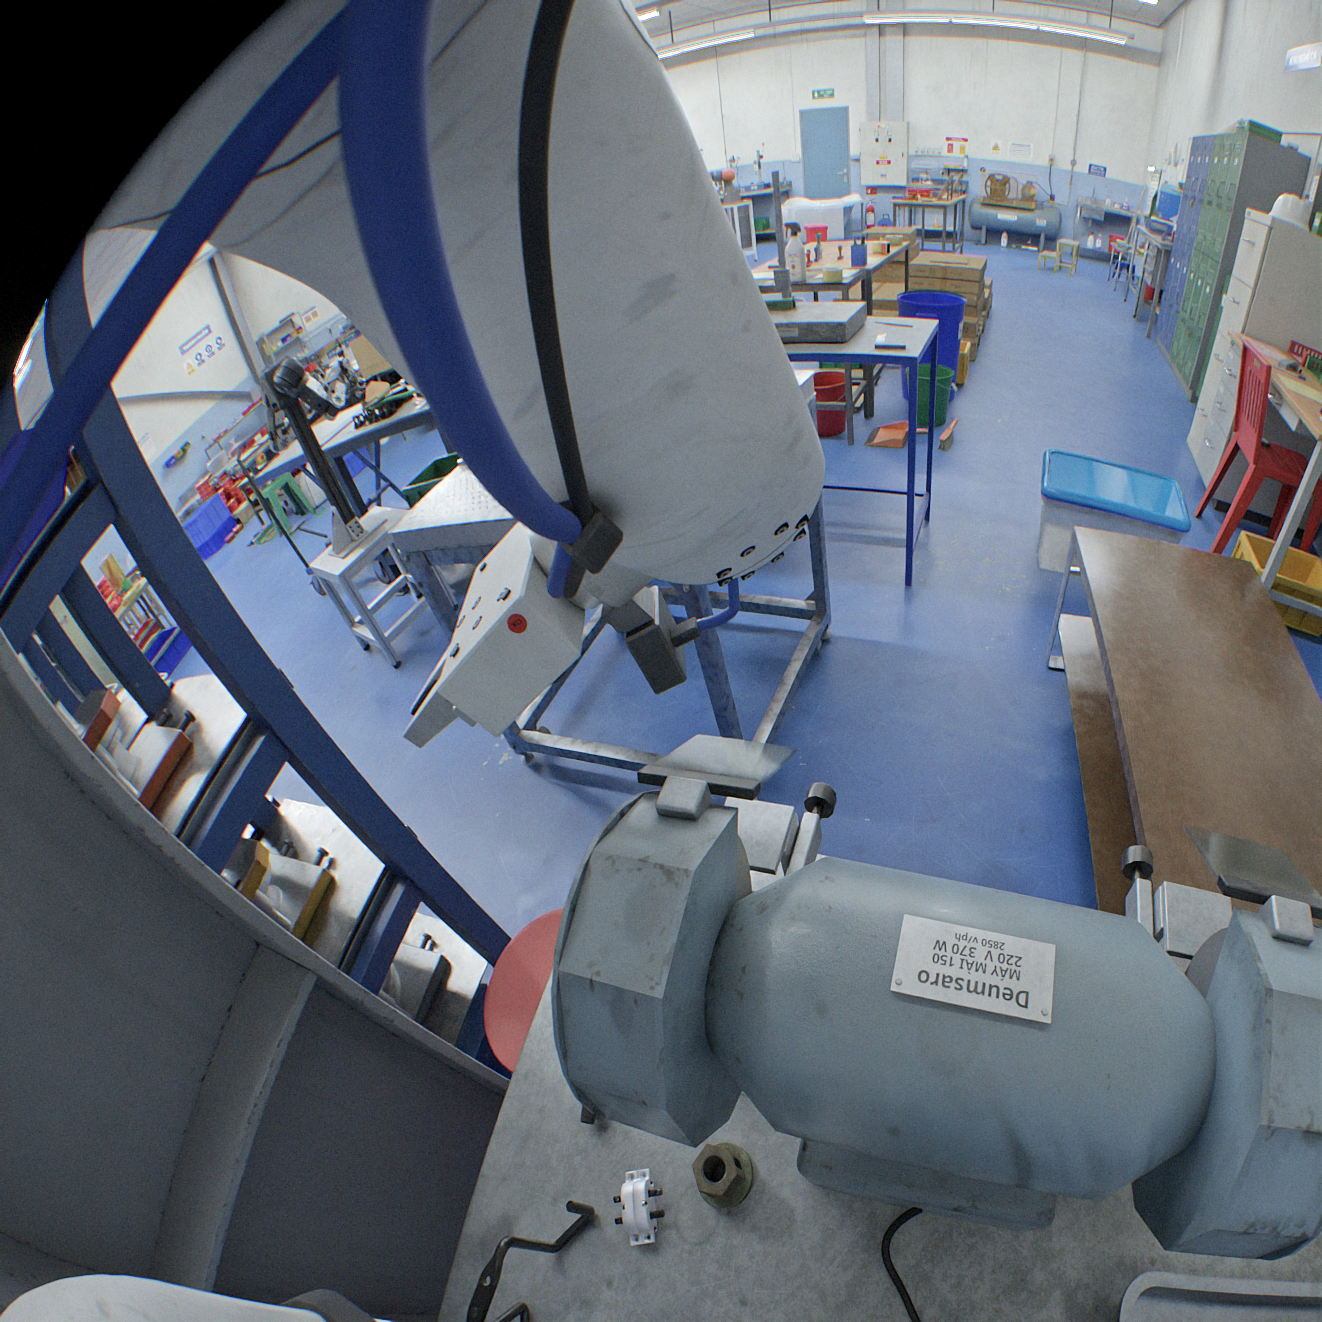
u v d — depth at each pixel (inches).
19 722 3.97
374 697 75.67
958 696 70.25
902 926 9.98
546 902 57.69
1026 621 77.42
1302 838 39.62
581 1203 15.20
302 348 237.23
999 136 225.28
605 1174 16.63
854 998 9.60
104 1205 6.91
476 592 10.71
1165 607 52.09
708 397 4.28
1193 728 44.44
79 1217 5.91
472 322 2.83
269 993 12.35
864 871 11.25
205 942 11.03
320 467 55.63
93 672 23.18
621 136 2.32
